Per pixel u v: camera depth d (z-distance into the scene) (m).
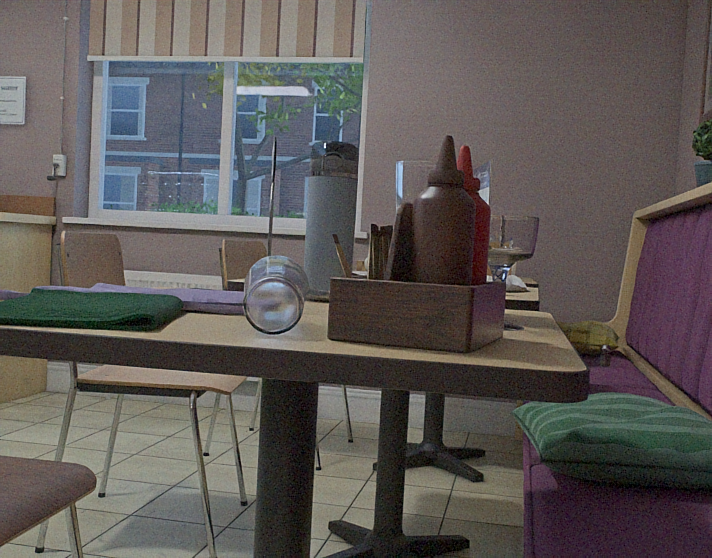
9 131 4.084
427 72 3.657
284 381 1.012
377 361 0.671
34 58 4.042
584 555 1.007
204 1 3.886
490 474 2.976
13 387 3.800
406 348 0.739
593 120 3.522
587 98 3.524
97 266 2.275
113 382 2.045
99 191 4.163
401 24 3.673
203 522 2.312
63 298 0.892
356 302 0.758
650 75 3.469
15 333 0.731
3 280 3.677
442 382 0.662
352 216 1.269
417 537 2.137
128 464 2.853
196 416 2.021
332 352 0.684
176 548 2.108
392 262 0.759
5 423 3.352
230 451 3.102
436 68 3.648
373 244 0.822
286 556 1.024
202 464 2.021
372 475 2.880
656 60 3.462
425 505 2.574
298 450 1.020
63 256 2.009
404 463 2.050
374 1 3.693
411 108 3.677
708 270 2.107
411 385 0.666
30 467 1.269
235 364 0.694
